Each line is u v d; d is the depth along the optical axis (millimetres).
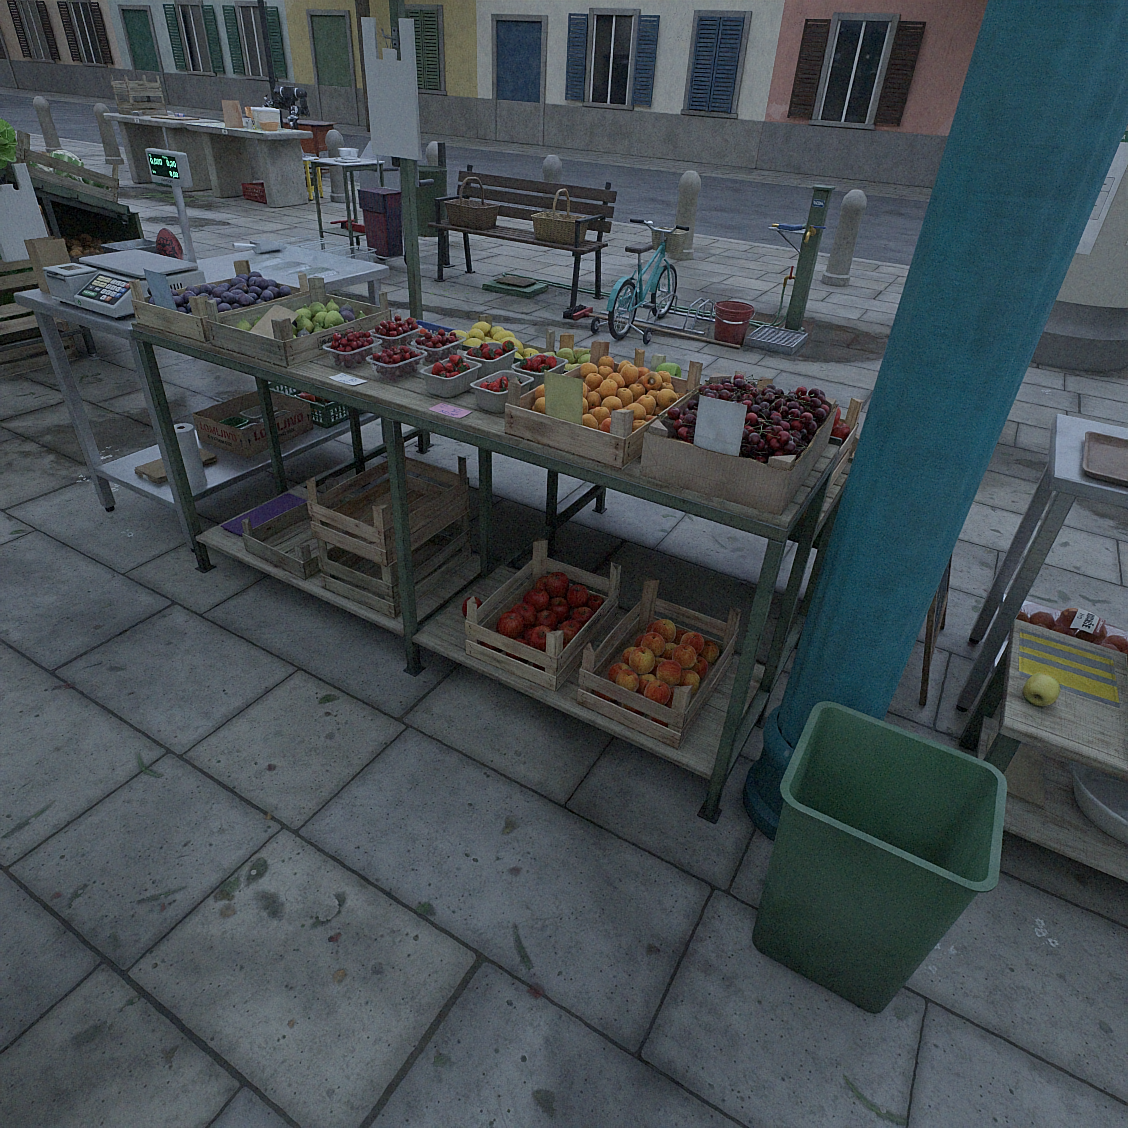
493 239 7913
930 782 1433
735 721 1645
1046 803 1763
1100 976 1555
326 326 2028
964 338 1118
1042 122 960
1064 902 1695
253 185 9547
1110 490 1709
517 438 1596
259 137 8339
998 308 1083
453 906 1612
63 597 2439
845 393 4461
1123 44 906
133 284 2054
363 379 1844
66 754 1902
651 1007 1458
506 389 1705
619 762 1974
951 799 1425
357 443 3069
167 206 8568
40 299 2389
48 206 3839
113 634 2299
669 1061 1379
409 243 3024
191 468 2658
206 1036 1375
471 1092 1321
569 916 1606
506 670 2031
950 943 1599
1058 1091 1370
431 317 5355
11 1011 1393
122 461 2836
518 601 2287
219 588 2523
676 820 1828
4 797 1785
